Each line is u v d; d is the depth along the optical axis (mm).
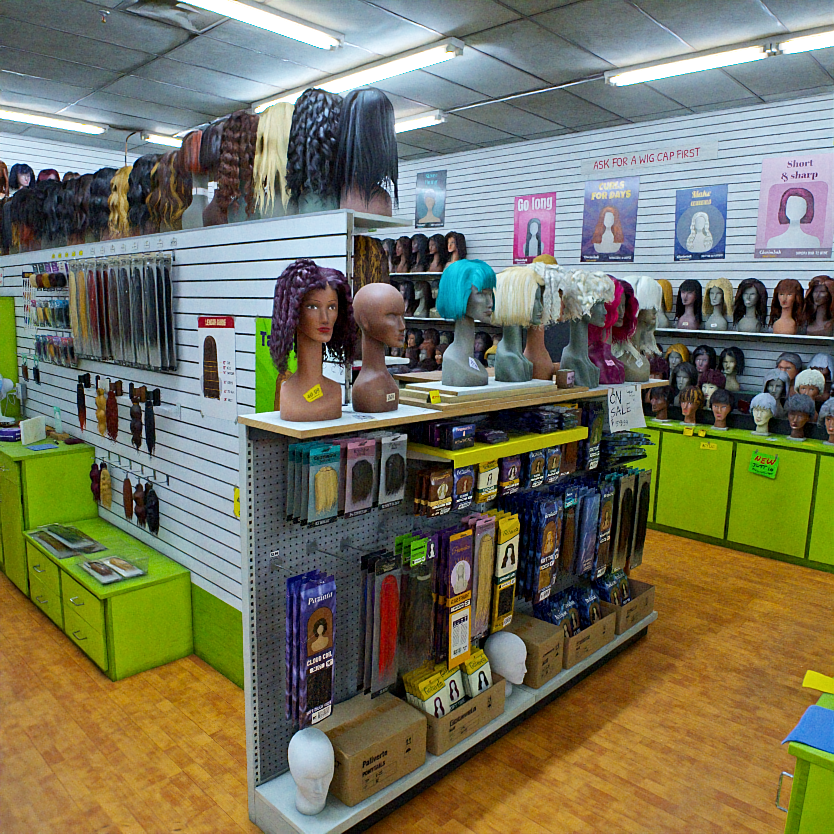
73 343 4031
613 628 3490
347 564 2540
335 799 2304
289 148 2681
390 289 2261
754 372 5978
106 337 3769
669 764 2746
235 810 2433
